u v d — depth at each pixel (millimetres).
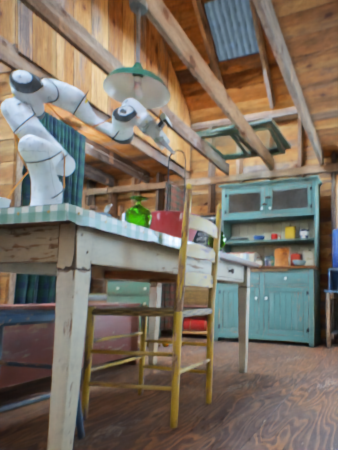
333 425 1548
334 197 4513
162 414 1648
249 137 3882
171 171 5380
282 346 3989
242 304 2588
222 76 4827
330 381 2354
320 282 4627
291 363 2961
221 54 4685
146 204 5626
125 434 1418
